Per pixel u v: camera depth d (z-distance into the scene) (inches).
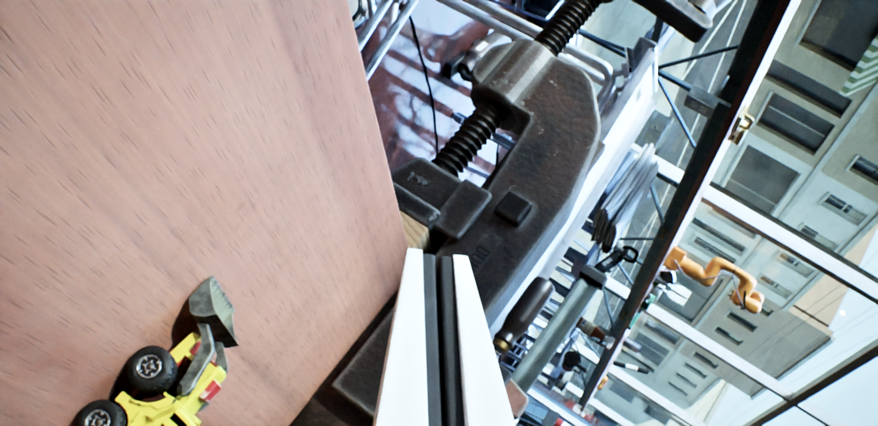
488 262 16.98
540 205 17.55
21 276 7.11
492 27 71.71
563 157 18.10
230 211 9.77
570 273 157.05
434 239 17.78
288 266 12.04
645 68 58.43
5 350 7.43
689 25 21.11
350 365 16.08
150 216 8.40
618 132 66.14
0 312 7.10
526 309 43.52
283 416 15.45
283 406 15.15
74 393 8.86
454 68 115.33
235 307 11.26
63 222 7.24
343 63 10.17
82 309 8.19
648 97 69.89
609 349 208.66
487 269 16.90
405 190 17.40
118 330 8.99
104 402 9.09
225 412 12.92
